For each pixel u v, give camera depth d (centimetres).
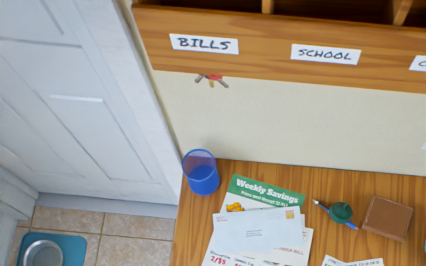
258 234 104.4
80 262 184.4
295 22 50.3
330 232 105.5
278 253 103.6
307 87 77.6
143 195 181.2
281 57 56.4
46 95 112.2
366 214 105.7
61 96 111.7
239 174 108.6
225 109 87.4
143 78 77.0
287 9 58.4
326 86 76.8
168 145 102.4
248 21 50.7
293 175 108.6
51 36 89.3
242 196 107.3
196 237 104.9
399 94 77.1
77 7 63.5
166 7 50.5
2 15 84.5
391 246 104.8
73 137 133.9
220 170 108.8
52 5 80.9
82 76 100.9
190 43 55.3
